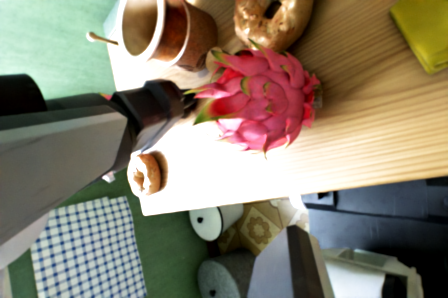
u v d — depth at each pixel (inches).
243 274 43.83
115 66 19.56
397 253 27.91
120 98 9.27
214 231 44.29
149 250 44.23
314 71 9.03
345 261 18.86
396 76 7.40
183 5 10.61
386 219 28.33
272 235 46.81
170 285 45.63
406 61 7.20
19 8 16.98
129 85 18.34
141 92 9.97
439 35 6.34
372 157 8.03
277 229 45.93
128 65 18.16
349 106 8.35
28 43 20.49
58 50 22.30
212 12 12.10
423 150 7.14
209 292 43.18
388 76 7.53
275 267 2.20
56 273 30.56
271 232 46.90
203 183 13.78
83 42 22.08
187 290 48.15
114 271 35.73
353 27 8.04
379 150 7.88
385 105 7.65
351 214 30.85
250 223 50.18
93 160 2.49
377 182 8.03
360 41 7.94
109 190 41.50
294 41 9.15
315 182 9.41
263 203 47.52
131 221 39.29
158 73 15.68
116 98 9.40
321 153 9.15
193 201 14.54
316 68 8.97
